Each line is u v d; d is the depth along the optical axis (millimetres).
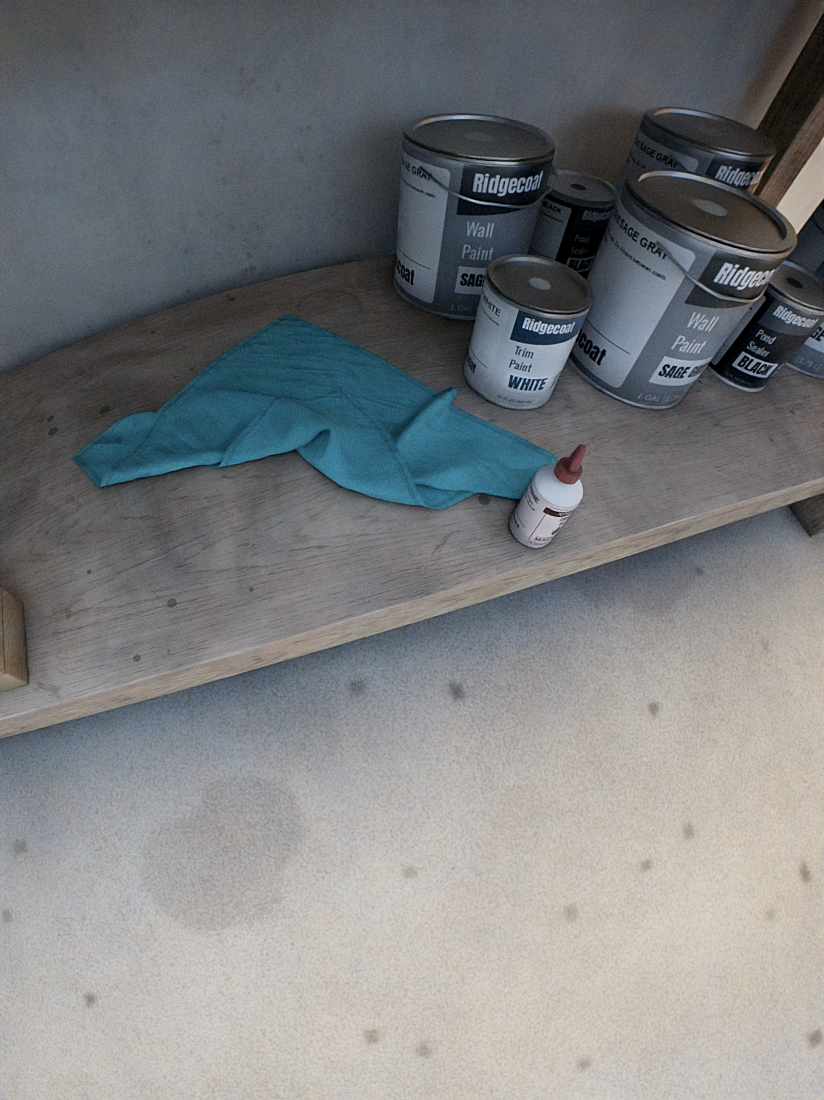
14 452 533
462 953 477
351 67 370
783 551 550
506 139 334
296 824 566
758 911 405
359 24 328
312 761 590
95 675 409
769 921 397
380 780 567
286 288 561
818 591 517
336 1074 448
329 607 395
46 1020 518
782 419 377
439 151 334
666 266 282
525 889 488
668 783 490
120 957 539
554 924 466
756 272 245
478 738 562
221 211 522
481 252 406
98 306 613
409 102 411
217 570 424
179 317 573
